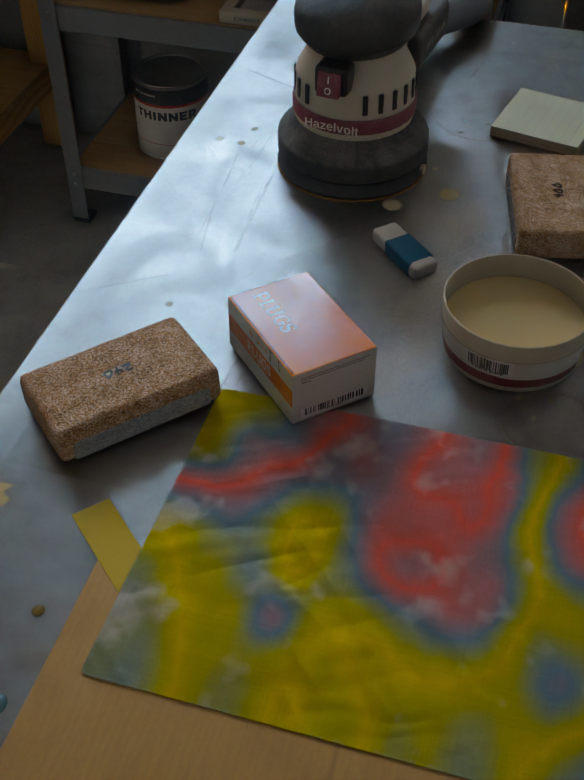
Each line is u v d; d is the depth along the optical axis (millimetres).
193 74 2252
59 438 631
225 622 564
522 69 1012
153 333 694
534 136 902
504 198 855
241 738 517
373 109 814
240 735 519
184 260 797
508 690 535
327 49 780
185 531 609
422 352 721
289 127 860
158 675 542
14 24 2531
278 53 1037
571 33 1066
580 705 529
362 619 565
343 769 506
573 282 717
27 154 2604
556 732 518
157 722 524
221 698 532
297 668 544
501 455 650
